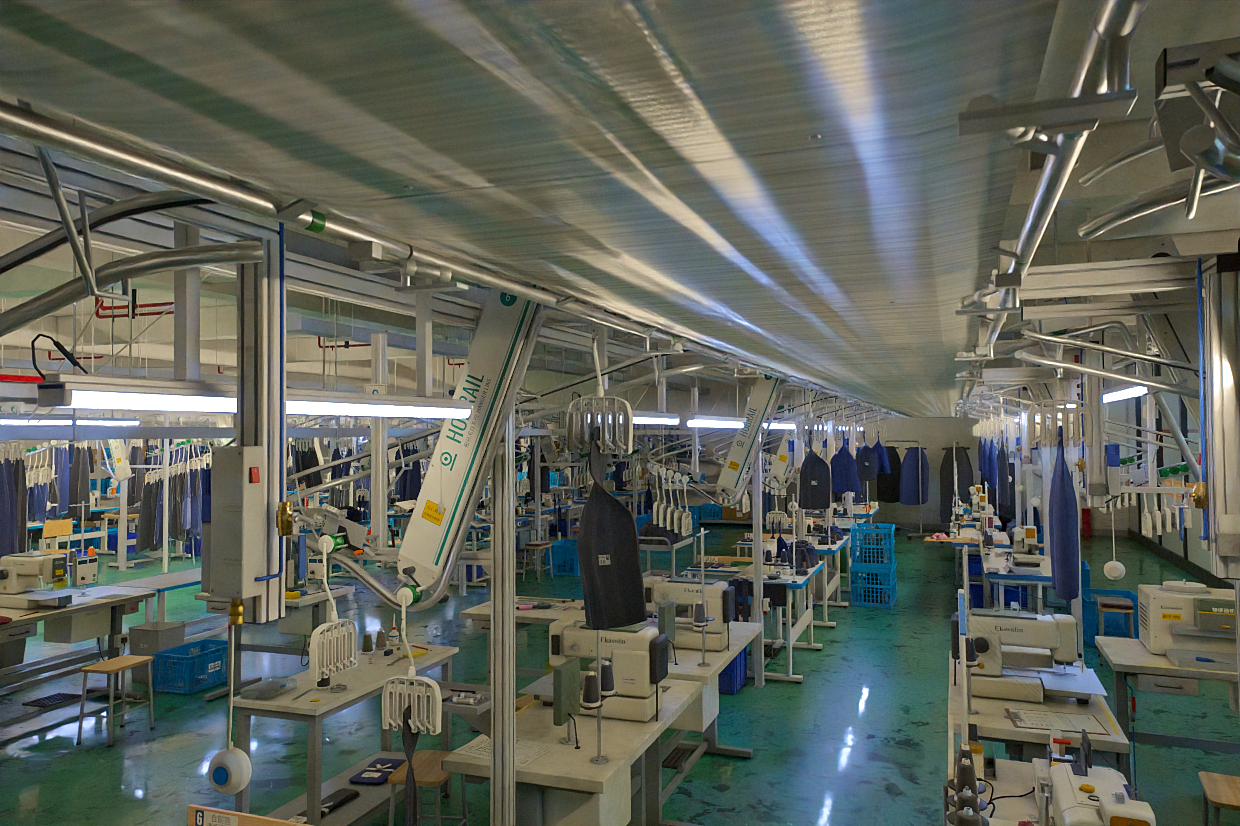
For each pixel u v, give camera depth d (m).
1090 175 1.248
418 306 2.288
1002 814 2.713
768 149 0.774
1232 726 5.747
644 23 0.537
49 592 6.008
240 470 1.520
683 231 1.081
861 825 4.269
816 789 4.690
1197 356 2.788
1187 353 2.797
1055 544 2.890
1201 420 2.043
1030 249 1.183
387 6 0.515
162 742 5.532
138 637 6.855
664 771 4.939
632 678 3.457
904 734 5.536
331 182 0.867
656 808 4.196
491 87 0.633
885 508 17.296
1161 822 4.341
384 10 0.520
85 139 0.766
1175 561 12.524
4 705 6.382
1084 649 7.707
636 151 0.776
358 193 0.906
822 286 1.495
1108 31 0.548
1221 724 5.783
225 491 1.530
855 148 0.774
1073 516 2.884
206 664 7.068
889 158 0.803
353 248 1.107
